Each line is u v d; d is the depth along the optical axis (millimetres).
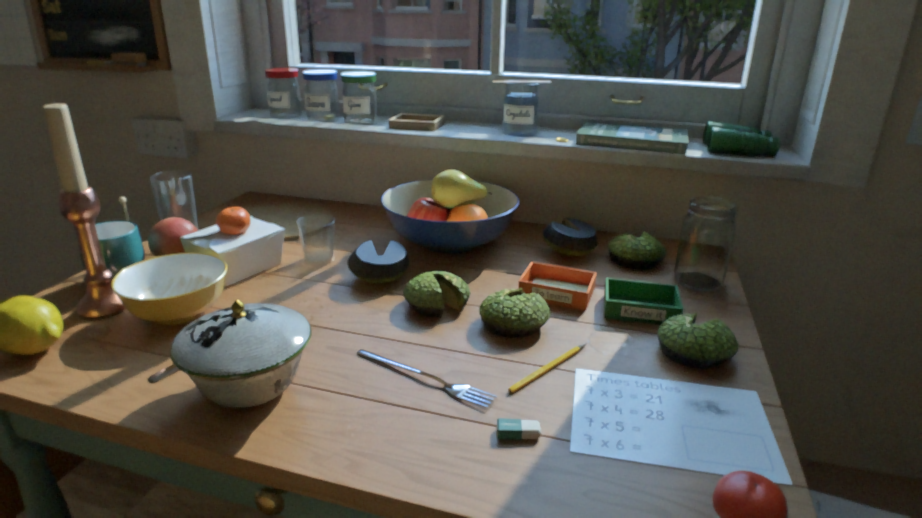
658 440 592
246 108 1385
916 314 1030
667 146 1028
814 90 997
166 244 922
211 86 1261
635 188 1093
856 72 901
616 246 987
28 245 1665
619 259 982
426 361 722
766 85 1086
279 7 1308
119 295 740
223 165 1349
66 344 742
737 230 1067
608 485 537
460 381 684
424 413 630
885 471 1164
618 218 1125
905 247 993
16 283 1751
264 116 1308
